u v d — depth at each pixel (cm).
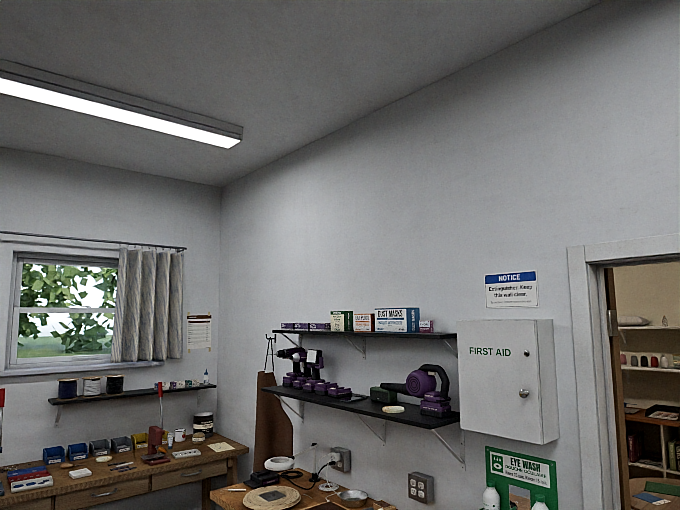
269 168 341.0
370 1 165.5
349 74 216.5
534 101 183.3
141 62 203.0
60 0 161.1
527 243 181.4
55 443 300.7
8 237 295.8
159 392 305.4
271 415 300.7
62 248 316.1
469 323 182.0
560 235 171.4
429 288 217.5
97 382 308.2
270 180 338.5
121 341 320.5
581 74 169.5
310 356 261.3
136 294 331.8
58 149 305.8
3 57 195.6
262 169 349.0
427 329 202.1
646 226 149.5
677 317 416.2
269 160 335.4
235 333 362.5
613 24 161.7
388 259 239.7
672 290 420.9
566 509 161.7
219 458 308.9
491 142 197.3
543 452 169.9
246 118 263.5
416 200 227.9
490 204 195.5
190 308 372.9
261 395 299.5
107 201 339.1
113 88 225.6
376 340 241.9
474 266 199.4
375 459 235.8
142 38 185.2
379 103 246.9
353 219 263.5
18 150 304.3
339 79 221.1
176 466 289.5
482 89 202.8
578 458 160.1
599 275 166.2
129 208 349.1
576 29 172.0
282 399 305.1
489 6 168.5
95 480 258.4
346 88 230.0
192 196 384.2
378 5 167.7
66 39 184.3
